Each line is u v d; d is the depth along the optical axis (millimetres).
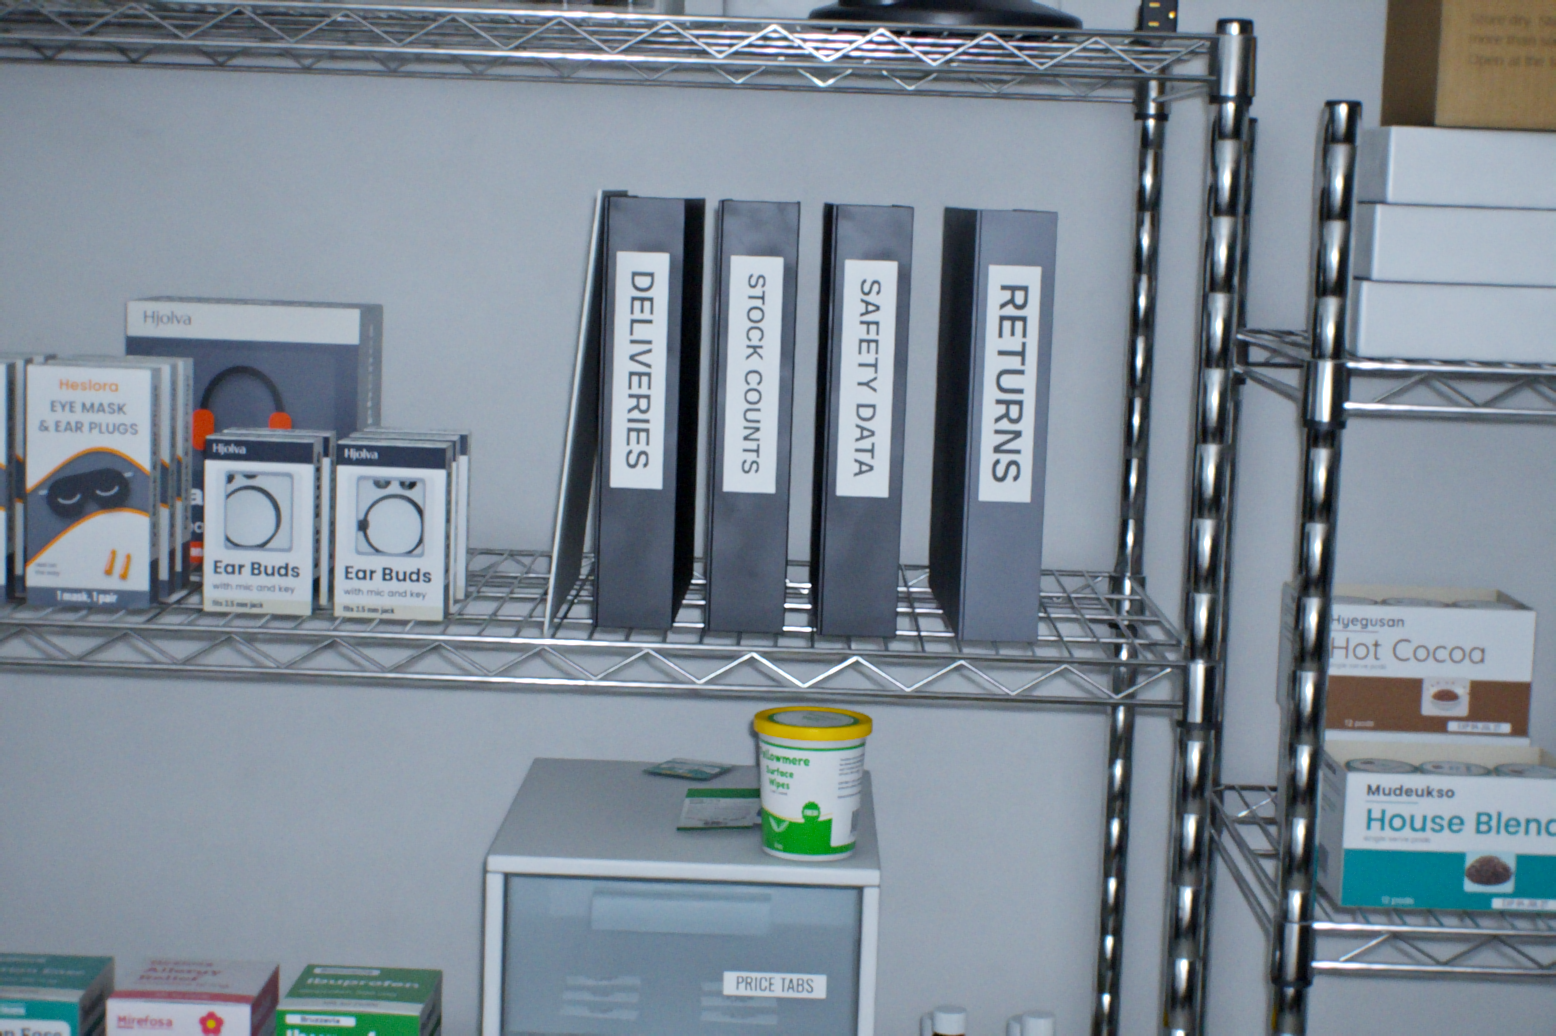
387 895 2359
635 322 1894
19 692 2341
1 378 1911
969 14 1883
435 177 2288
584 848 1934
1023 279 1889
